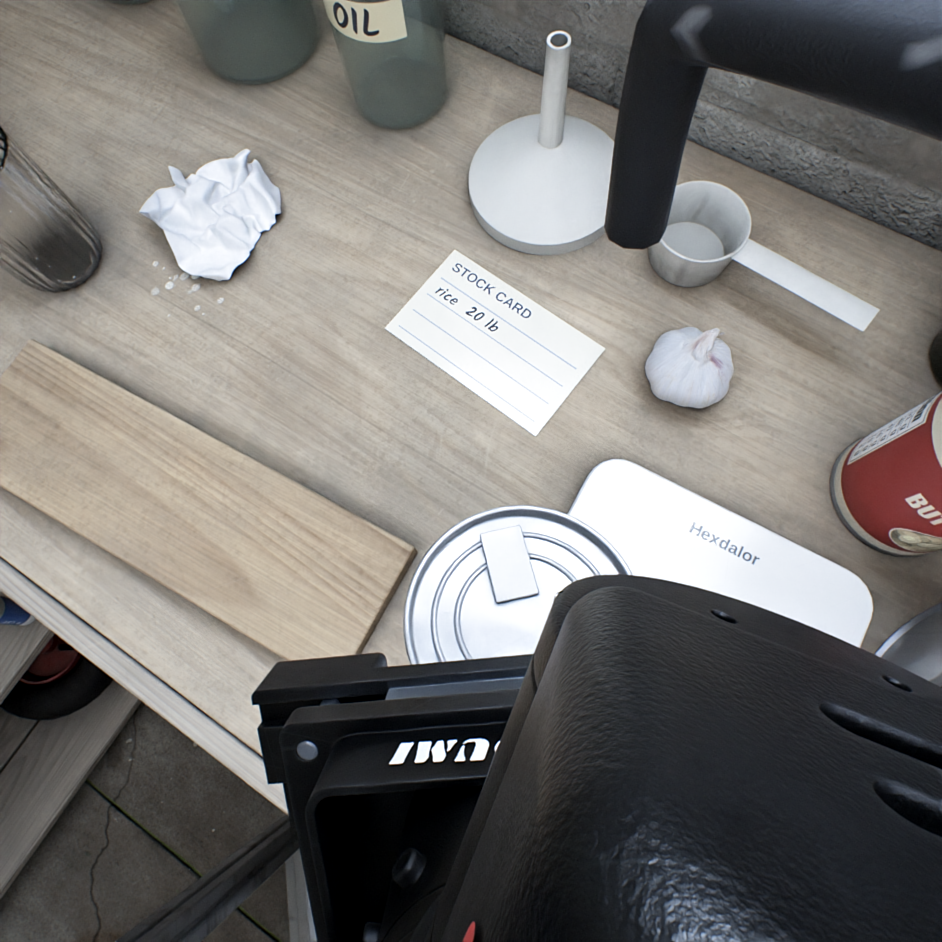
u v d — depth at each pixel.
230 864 0.820
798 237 0.437
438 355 0.428
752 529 0.366
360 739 0.142
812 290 0.381
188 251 0.454
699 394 0.378
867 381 0.405
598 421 0.409
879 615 0.366
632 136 0.060
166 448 0.403
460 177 0.468
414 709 0.144
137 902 1.153
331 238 0.460
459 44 0.503
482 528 0.218
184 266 0.453
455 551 0.214
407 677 0.159
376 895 0.150
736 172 0.455
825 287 0.381
